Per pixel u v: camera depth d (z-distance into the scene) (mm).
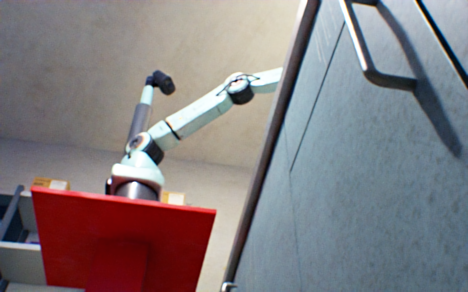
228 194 3167
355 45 360
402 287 315
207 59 2749
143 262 901
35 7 2521
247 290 916
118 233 915
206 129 3133
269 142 835
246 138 3189
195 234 916
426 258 290
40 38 2653
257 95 2933
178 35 2638
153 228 903
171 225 896
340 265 434
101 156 3216
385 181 361
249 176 3323
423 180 305
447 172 279
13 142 3169
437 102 300
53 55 2731
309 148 593
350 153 445
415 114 327
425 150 307
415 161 319
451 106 283
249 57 2739
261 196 893
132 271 883
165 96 2940
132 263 895
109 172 3125
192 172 3255
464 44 278
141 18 2565
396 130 353
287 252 638
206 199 3102
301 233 580
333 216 470
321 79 578
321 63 588
